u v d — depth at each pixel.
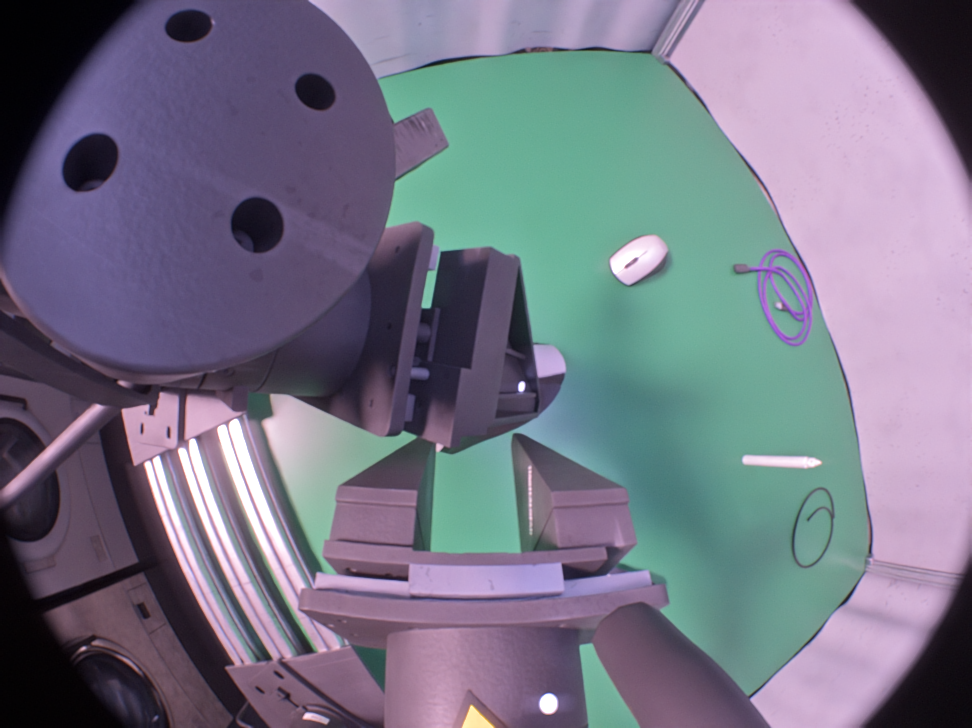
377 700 0.291
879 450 0.416
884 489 0.409
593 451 0.401
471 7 0.376
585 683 0.354
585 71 0.501
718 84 0.480
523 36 0.466
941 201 0.197
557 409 0.403
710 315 0.449
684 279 0.451
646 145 0.485
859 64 0.210
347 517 0.100
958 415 0.241
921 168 0.205
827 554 0.424
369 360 0.127
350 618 0.078
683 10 0.404
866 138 0.275
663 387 0.423
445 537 0.367
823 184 0.392
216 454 0.346
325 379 0.127
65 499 0.566
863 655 0.273
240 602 0.296
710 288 0.456
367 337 0.129
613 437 0.406
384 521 0.101
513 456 0.194
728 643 0.381
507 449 0.390
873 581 0.395
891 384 0.381
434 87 0.456
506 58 0.485
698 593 0.389
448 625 0.080
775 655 0.385
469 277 0.131
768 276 0.471
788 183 0.465
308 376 0.121
